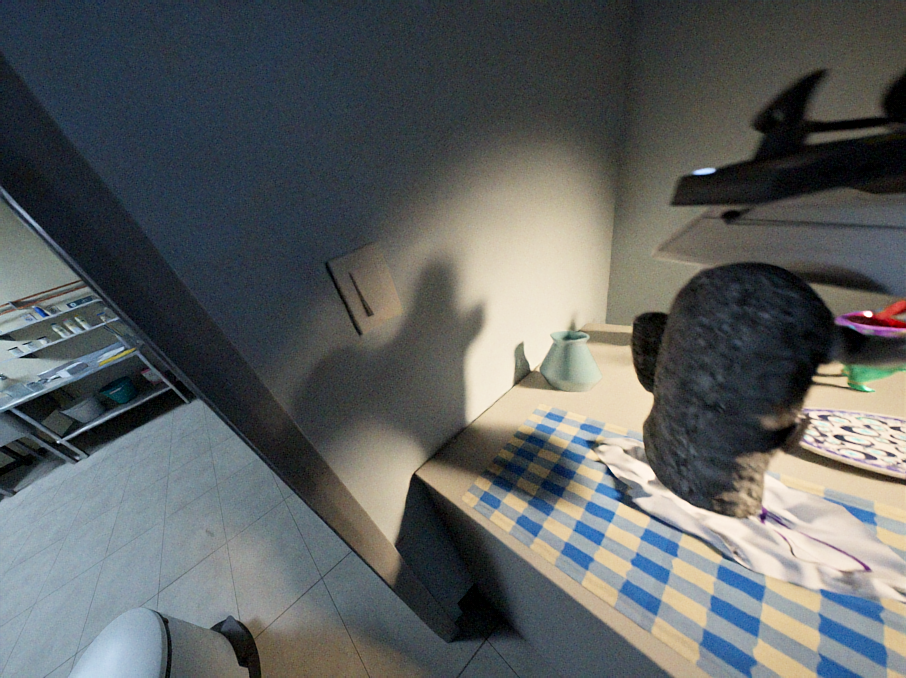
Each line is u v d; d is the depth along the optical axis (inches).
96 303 86.59
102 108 5.34
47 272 79.33
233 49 6.09
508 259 13.34
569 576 8.64
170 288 6.18
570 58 11.78
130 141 5.65
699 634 6.91
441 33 8.49
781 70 11.37
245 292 7.58
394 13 7.62
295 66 6.77
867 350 4.77
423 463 14.28
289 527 36.00
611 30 12.70
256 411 8.05
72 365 78.86
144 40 5.38
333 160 7.84
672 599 7.53
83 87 5.14
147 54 5.45
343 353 9.81
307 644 24.89
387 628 24.03
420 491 14.85
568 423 13.35
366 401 11.02
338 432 10.69
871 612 6.40
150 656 18.70
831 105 11.06
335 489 10.61
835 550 7.29
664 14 12.54
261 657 25.16
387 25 7.61
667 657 6.78
